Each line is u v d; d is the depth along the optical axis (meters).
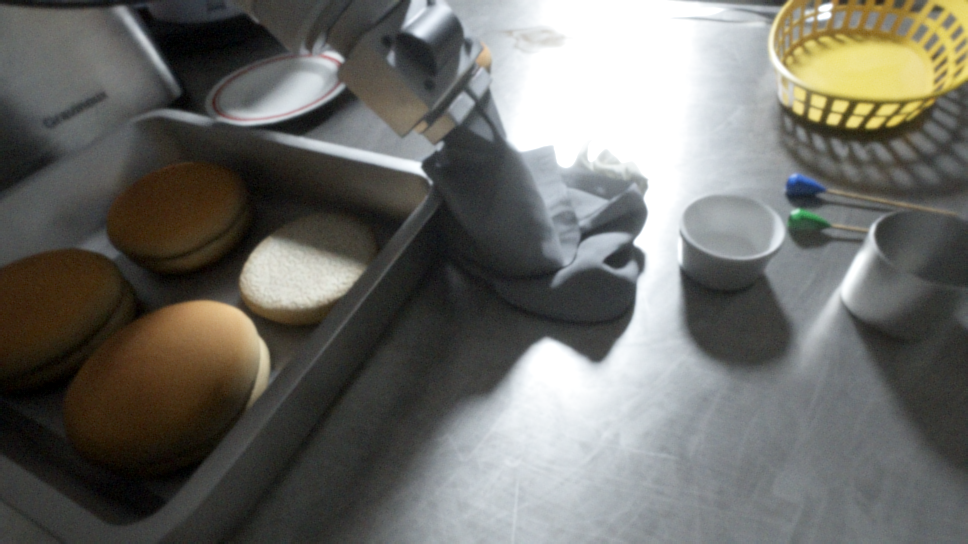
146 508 0.274
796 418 0.273
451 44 0.291
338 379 0.301
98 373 0.276
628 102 0.499
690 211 0.343
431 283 0.367
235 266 0.399
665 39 0.580
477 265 0.361
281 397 0.241
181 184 0.388
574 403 0.293
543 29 0.631
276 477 0.282
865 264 0.291
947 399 0.272
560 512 0.254
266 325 0.355
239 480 0.248
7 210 0.385
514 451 0.278
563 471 0.267
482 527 0.253
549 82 0.542
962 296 0.262
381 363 0.326
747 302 0.326
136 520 0.249
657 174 0.421
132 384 0.267
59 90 0.477
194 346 0.281
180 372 0.272
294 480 0.280
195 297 0.381
